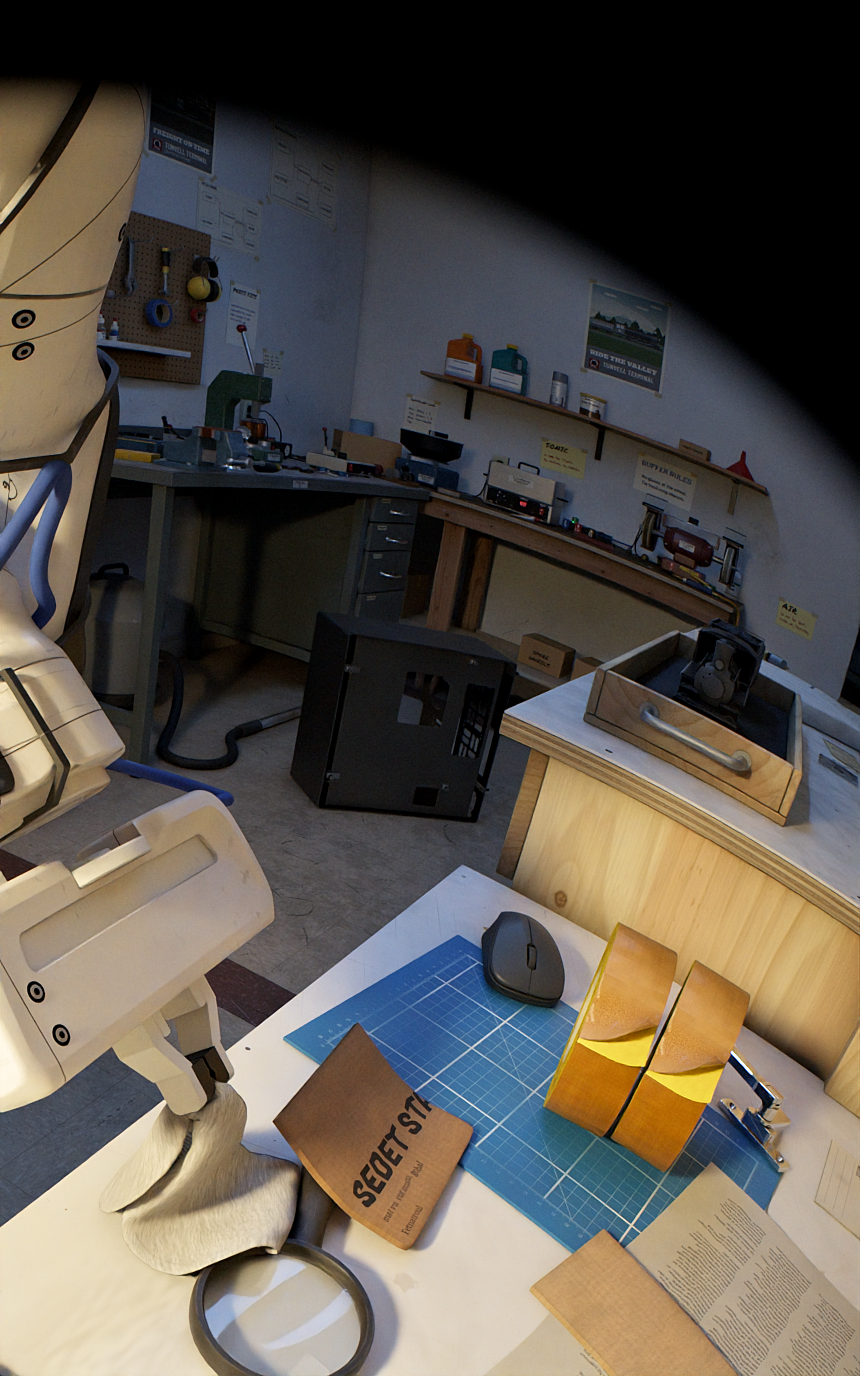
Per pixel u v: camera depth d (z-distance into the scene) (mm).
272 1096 552
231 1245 450
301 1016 605
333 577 2892
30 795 375
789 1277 468
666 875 650
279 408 2957
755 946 618
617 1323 441
